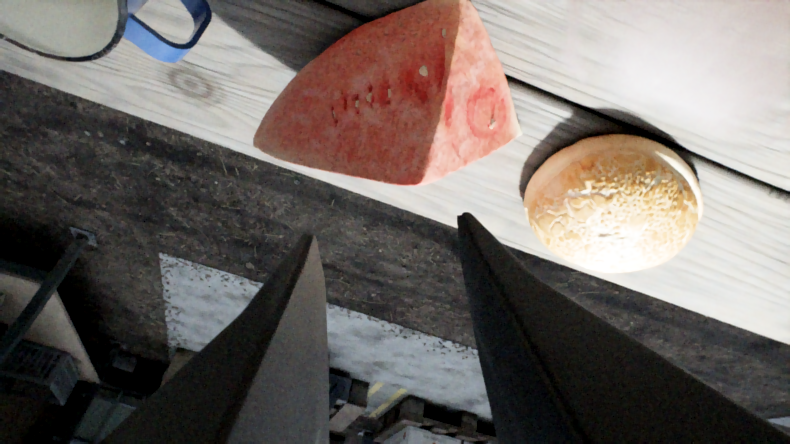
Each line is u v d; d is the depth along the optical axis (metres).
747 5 0.227
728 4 0.228
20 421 2.767
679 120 0.281
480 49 0.256
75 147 1.581
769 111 0.267
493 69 0.267
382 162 0.234
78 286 2.438
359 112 0.247
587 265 0.331
